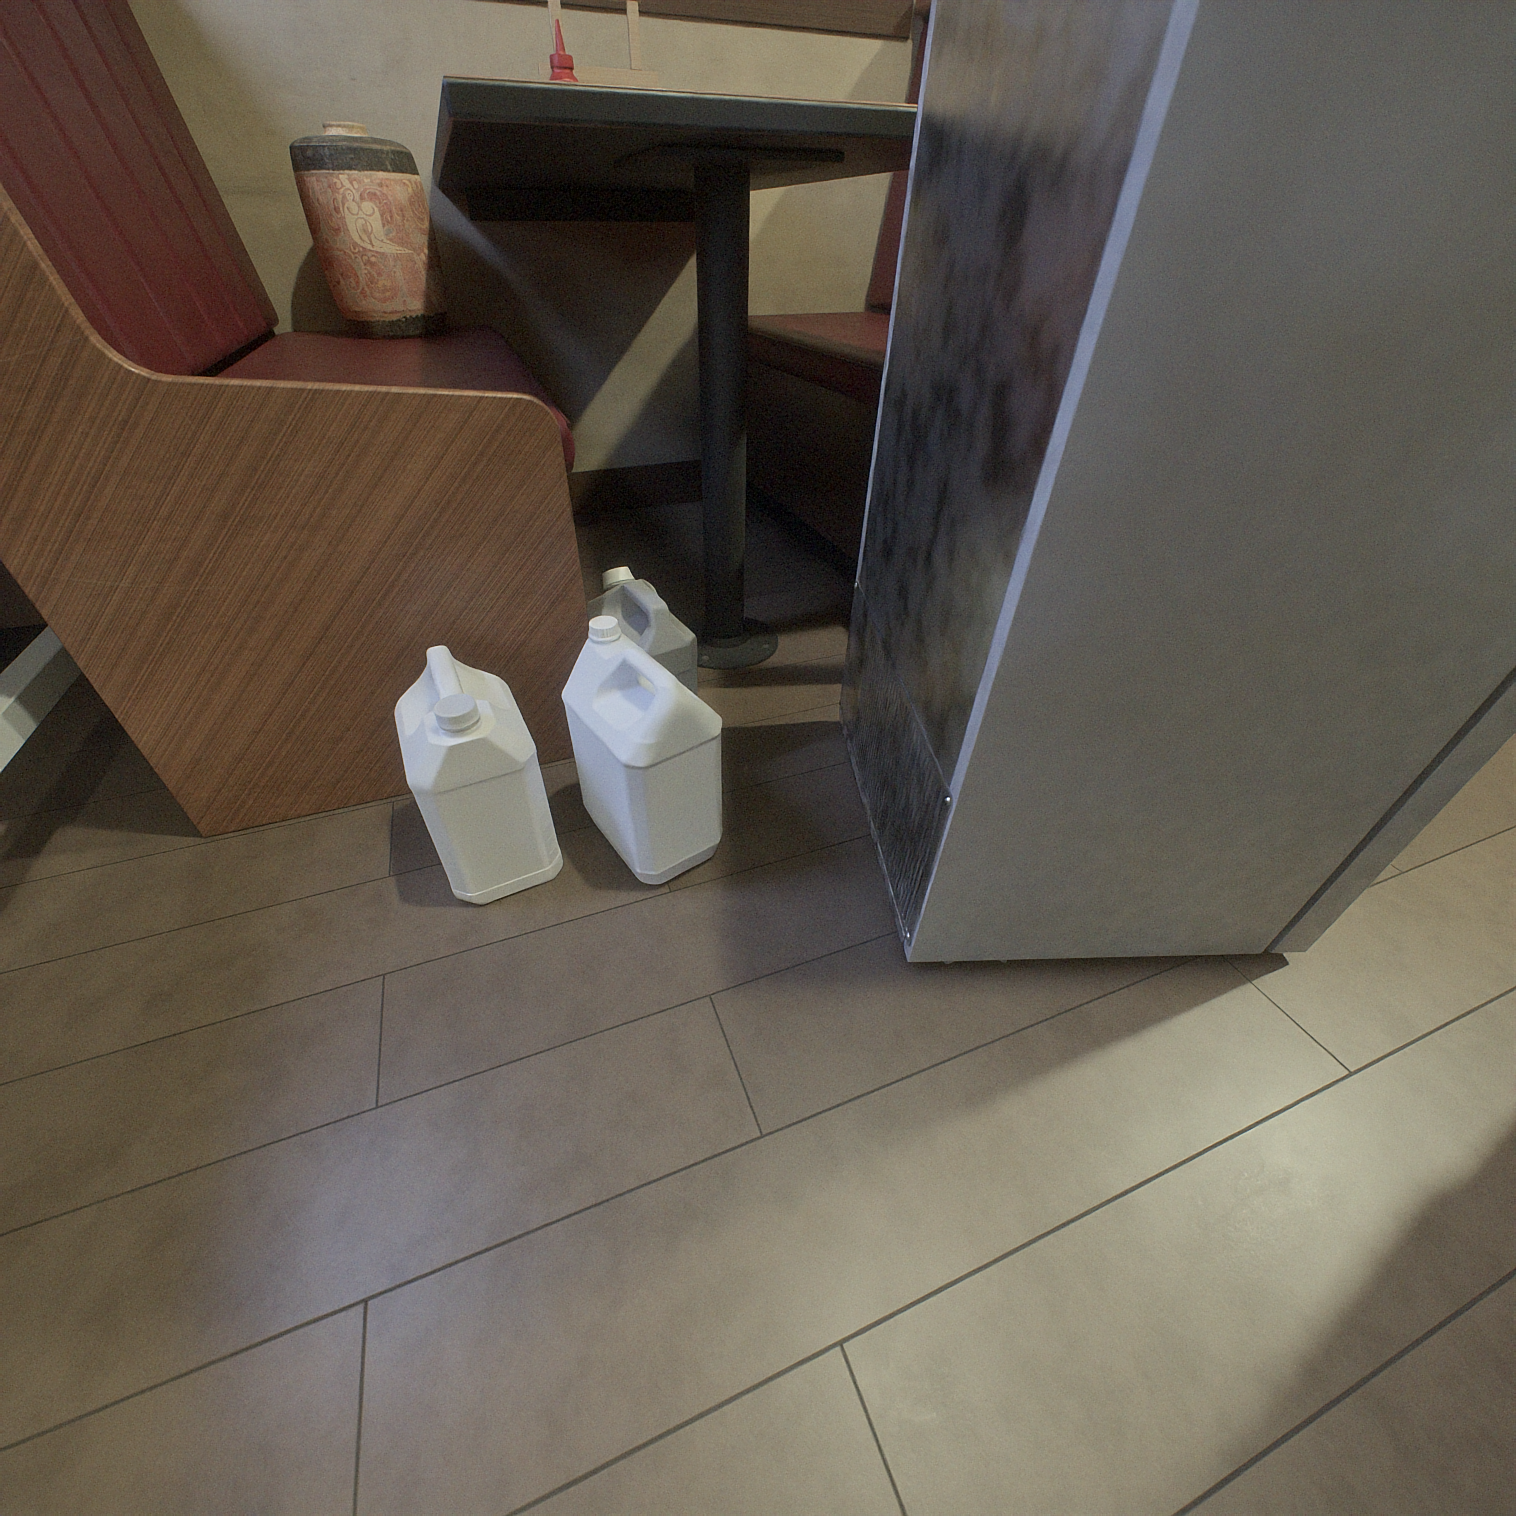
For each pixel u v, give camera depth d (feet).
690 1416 1.470
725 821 2.965
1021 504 1.420
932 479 1.987
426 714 2.422
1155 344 1.143
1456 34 0.916
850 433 4.216
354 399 2.145
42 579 2.136
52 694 2.652
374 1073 2.072
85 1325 1.592
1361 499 1.326
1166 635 1.513
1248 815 1.902
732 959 2.399
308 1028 2.189
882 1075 2.068
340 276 4.029
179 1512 1.359
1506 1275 1.671
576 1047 2.138
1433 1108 1.991
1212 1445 1.436
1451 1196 1.809
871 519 2.752
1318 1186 1.827
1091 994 2.290
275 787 2.850
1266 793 1.847
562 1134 1.931
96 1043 2.148
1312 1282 1.660
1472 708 1.675
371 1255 1.702
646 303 5.396
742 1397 1.494
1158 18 0.968
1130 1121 1.961
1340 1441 1.441
